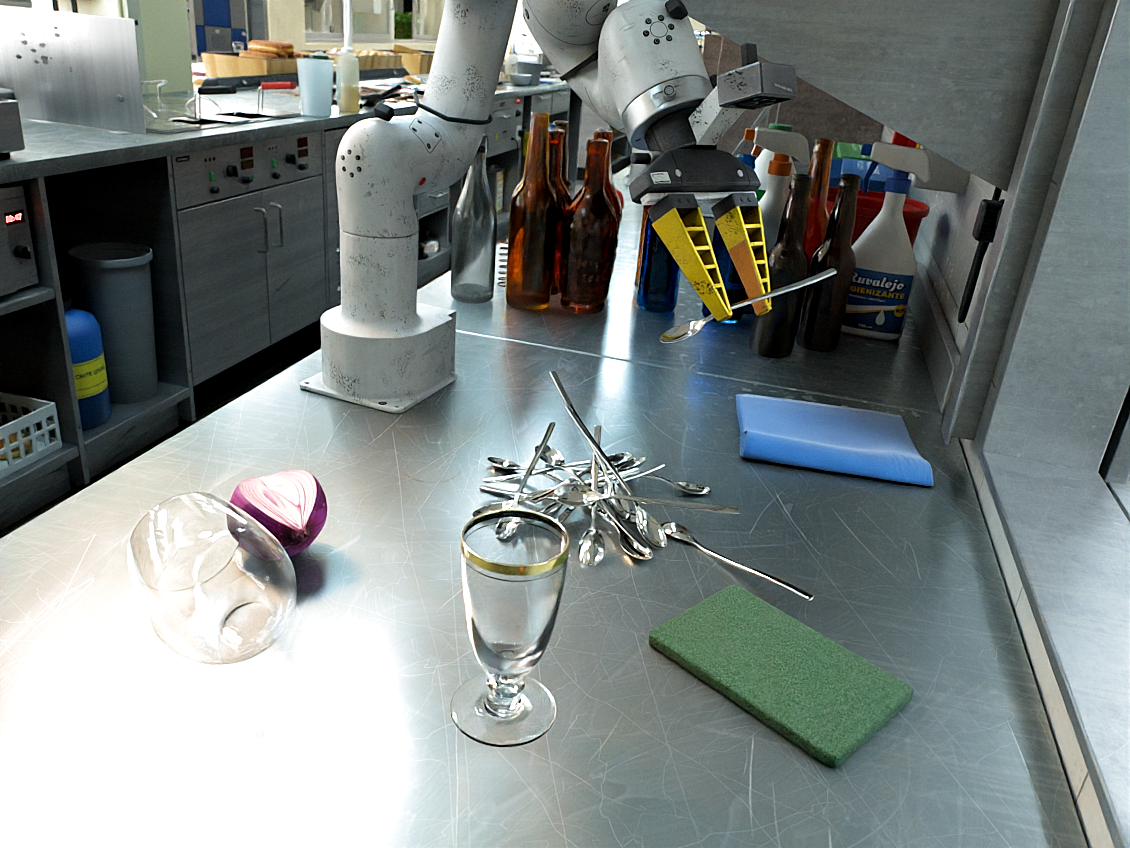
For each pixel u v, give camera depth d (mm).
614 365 1119
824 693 574
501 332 1199
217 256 2828
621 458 855
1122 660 594
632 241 1772
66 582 628
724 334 1273
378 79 5074
